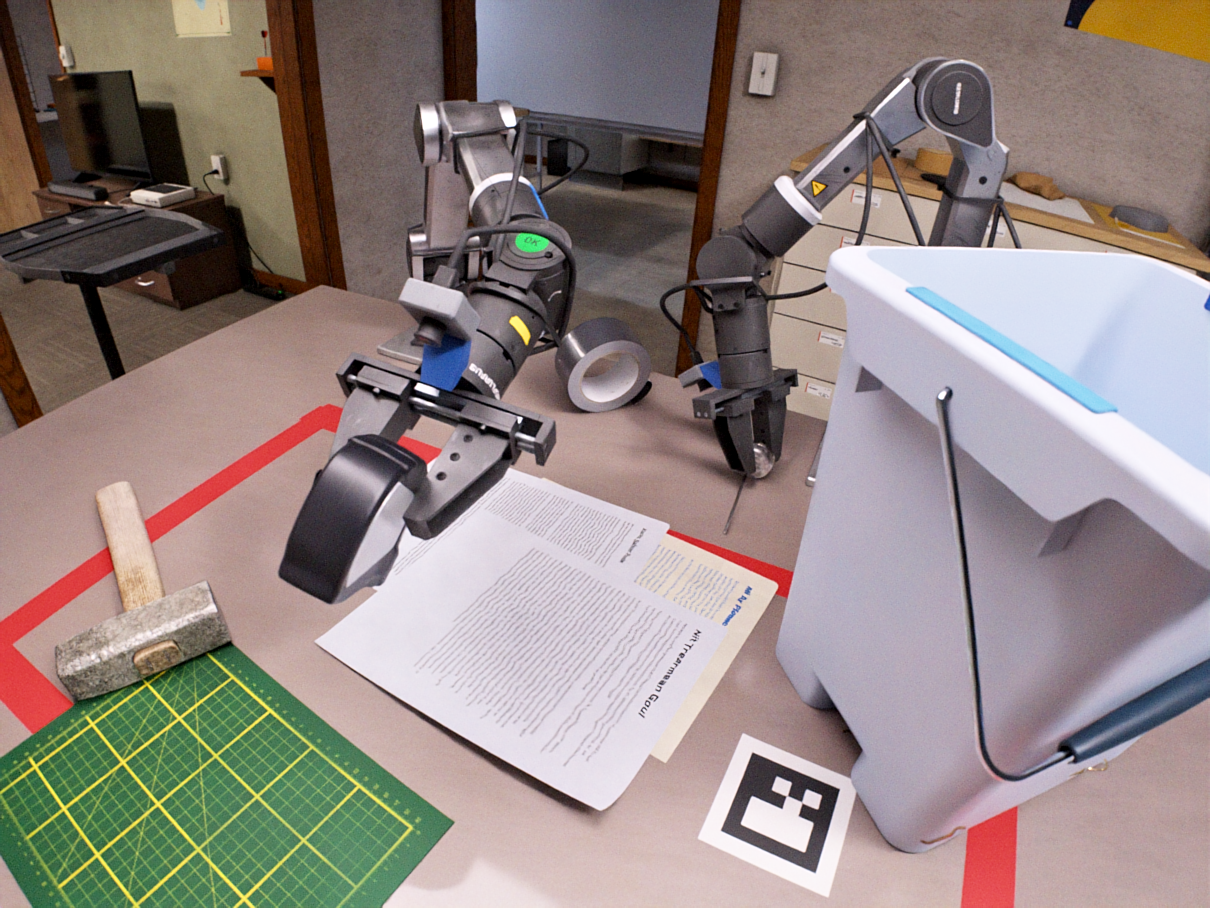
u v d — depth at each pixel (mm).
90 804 382
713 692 513
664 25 2885
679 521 681
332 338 973
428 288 356
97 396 802
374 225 2225
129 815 382
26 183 3951
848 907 380
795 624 500
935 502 328
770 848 412
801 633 492
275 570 582
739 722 491
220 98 2821
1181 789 443
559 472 736
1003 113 1594
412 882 378
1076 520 242
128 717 441
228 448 729
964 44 1552
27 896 326
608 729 479
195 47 2727
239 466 703
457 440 394
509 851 400
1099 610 242
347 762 437
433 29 2131
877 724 409
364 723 466
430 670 509
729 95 1892
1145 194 1523
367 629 537
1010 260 405
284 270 3220
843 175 580
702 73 2932
